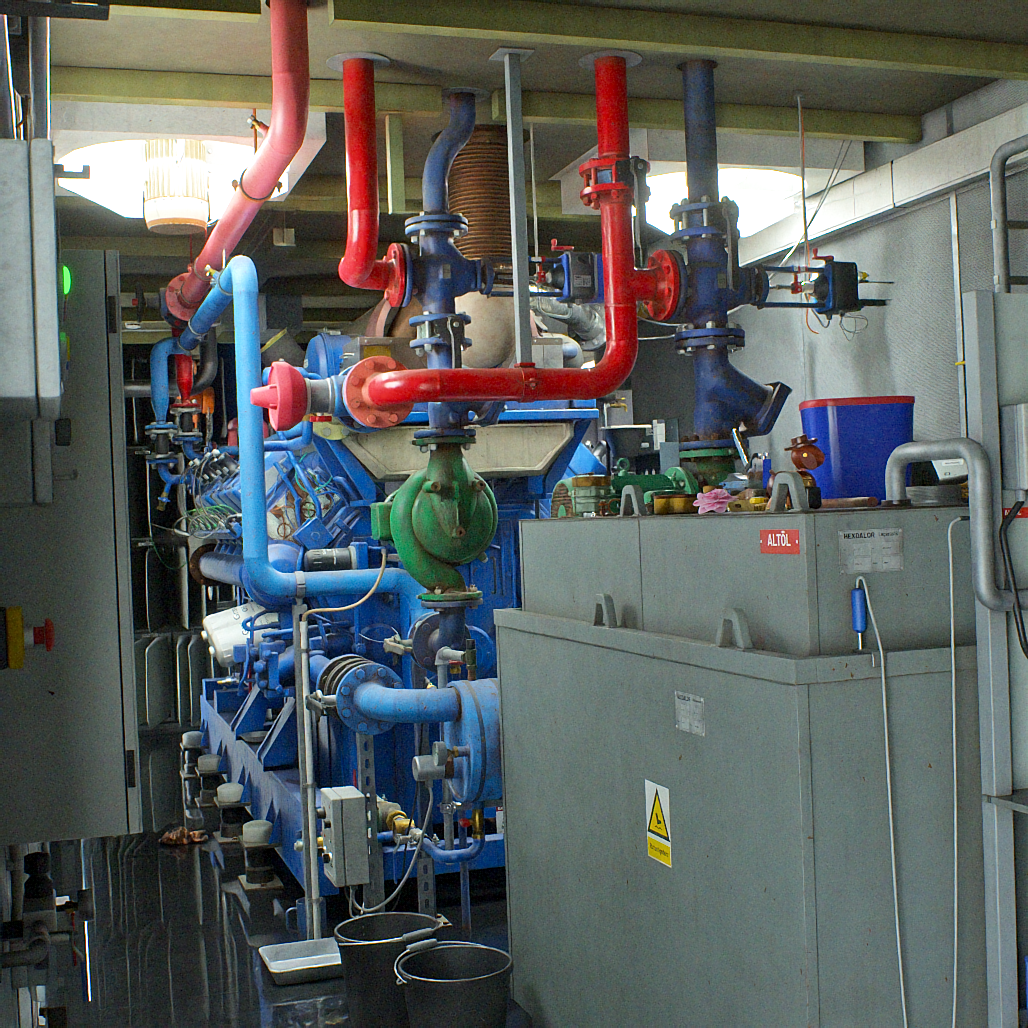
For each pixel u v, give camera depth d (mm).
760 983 2326
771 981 2289
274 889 5150
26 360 1179
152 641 9411
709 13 3603
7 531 1877
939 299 4597
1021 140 3835
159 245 6112
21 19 2490
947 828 2261
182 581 9064
